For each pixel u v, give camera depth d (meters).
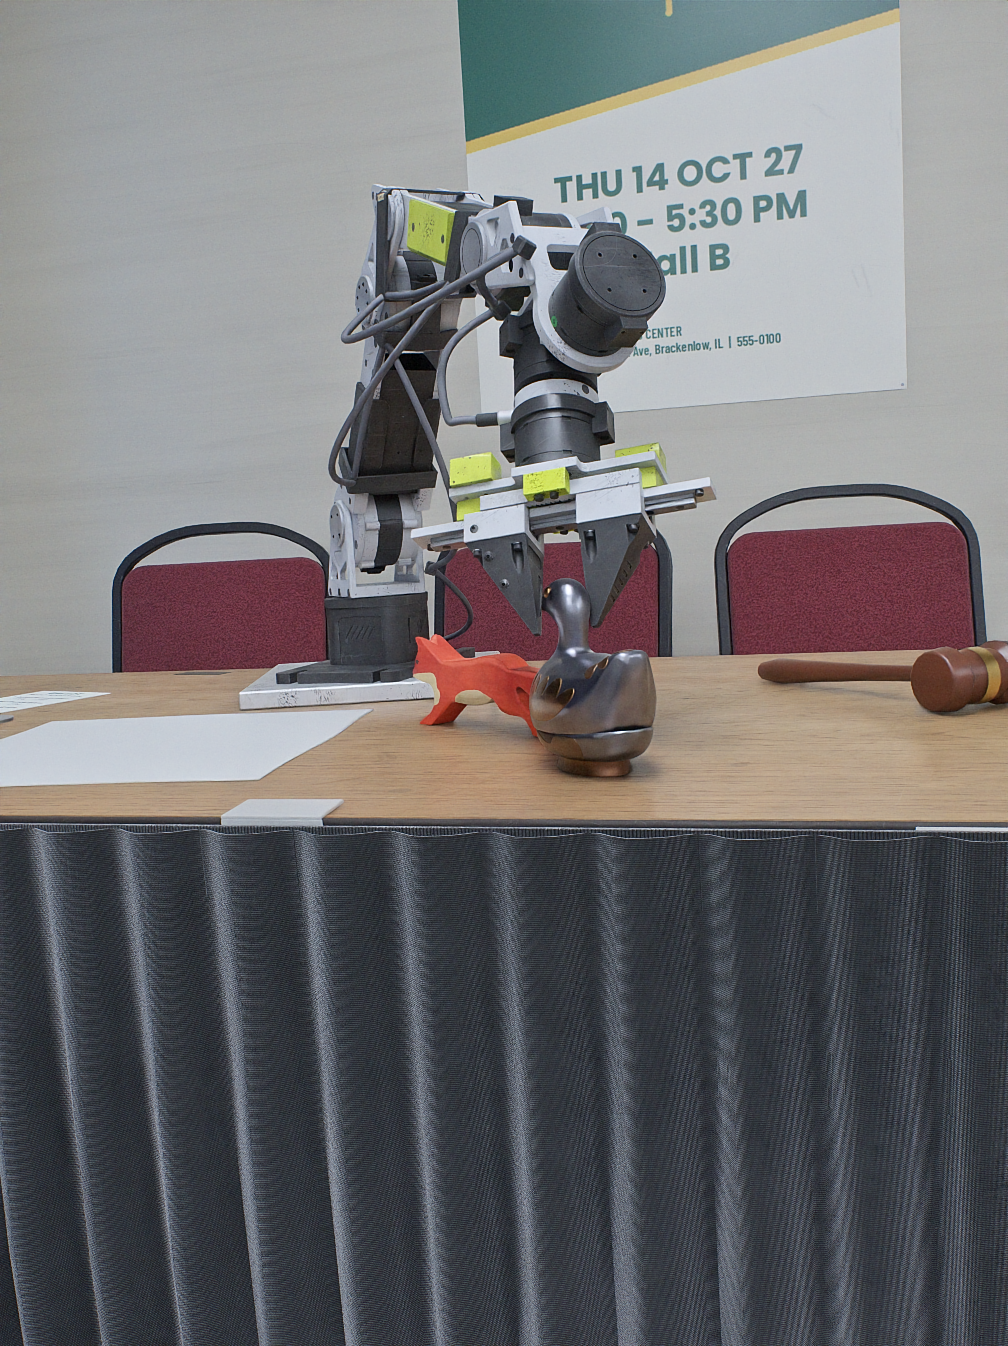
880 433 2.281
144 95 2.569
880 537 2.080
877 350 2.263
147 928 0.701
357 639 1.221
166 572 2.307
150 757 0.909
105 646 2.757
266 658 2.257
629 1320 0.666
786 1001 0.616
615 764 0.748
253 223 2.543
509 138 2.386
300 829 0.677
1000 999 0.585
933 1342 0.636
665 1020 0.631
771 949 0.611
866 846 0.591
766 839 0.604
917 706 0.943
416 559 1.233
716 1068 0.638
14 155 2.663
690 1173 0.645
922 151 2.204
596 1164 0.663
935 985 0.603
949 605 2.070
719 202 2.301
